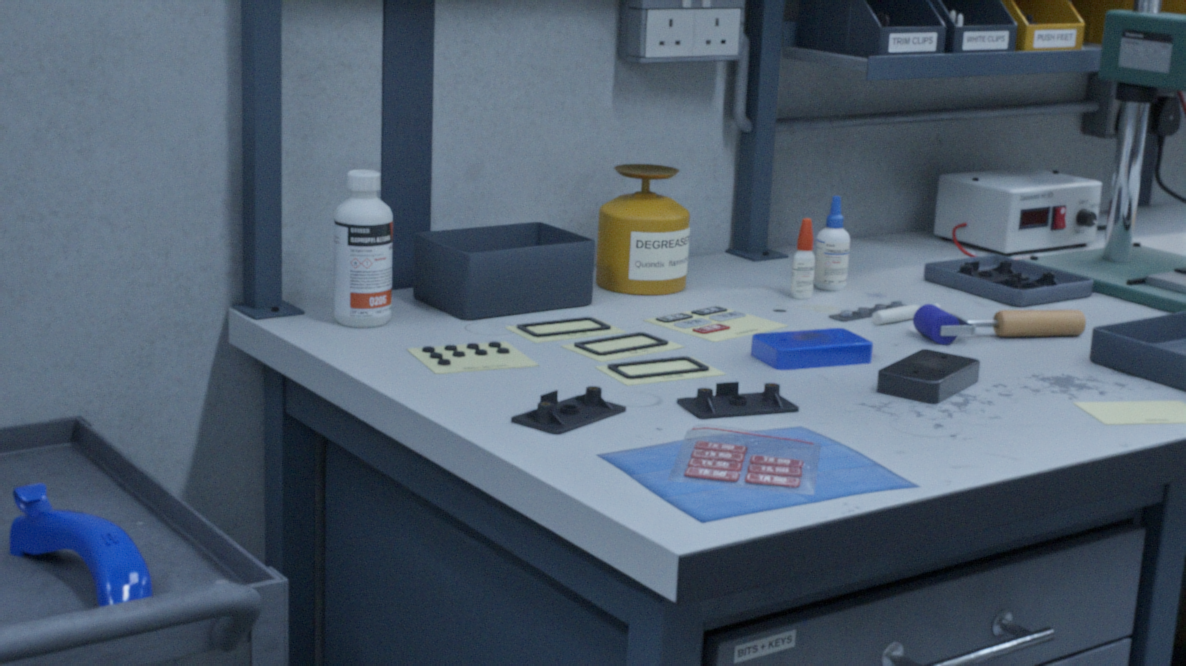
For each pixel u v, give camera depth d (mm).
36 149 1621
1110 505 1532
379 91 1812
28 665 1197
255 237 1729
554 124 1946
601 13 1948
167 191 1704
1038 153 2420
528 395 1517
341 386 1571
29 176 1623
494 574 1525
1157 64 1987
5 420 1665
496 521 1433
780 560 1232
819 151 2185
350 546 1755
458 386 1534
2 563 1365
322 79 1771
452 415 1452
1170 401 1580
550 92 1933
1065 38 2129
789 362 1629
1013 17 2101
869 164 2239
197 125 1706
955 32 2020
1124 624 1585
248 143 1716
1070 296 1953
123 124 1663
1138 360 1653
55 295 1664
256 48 1683
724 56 2005
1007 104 2361
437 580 1612
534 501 1322
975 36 2039
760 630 1319
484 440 1393
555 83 1934
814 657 1356
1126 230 2080
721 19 1989
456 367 1587
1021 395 1582
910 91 2251
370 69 1800
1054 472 1387
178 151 1701
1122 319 1881
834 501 1291
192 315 1750
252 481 1833
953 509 1326
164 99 1681
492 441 1391
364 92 1802
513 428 1426
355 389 1548
